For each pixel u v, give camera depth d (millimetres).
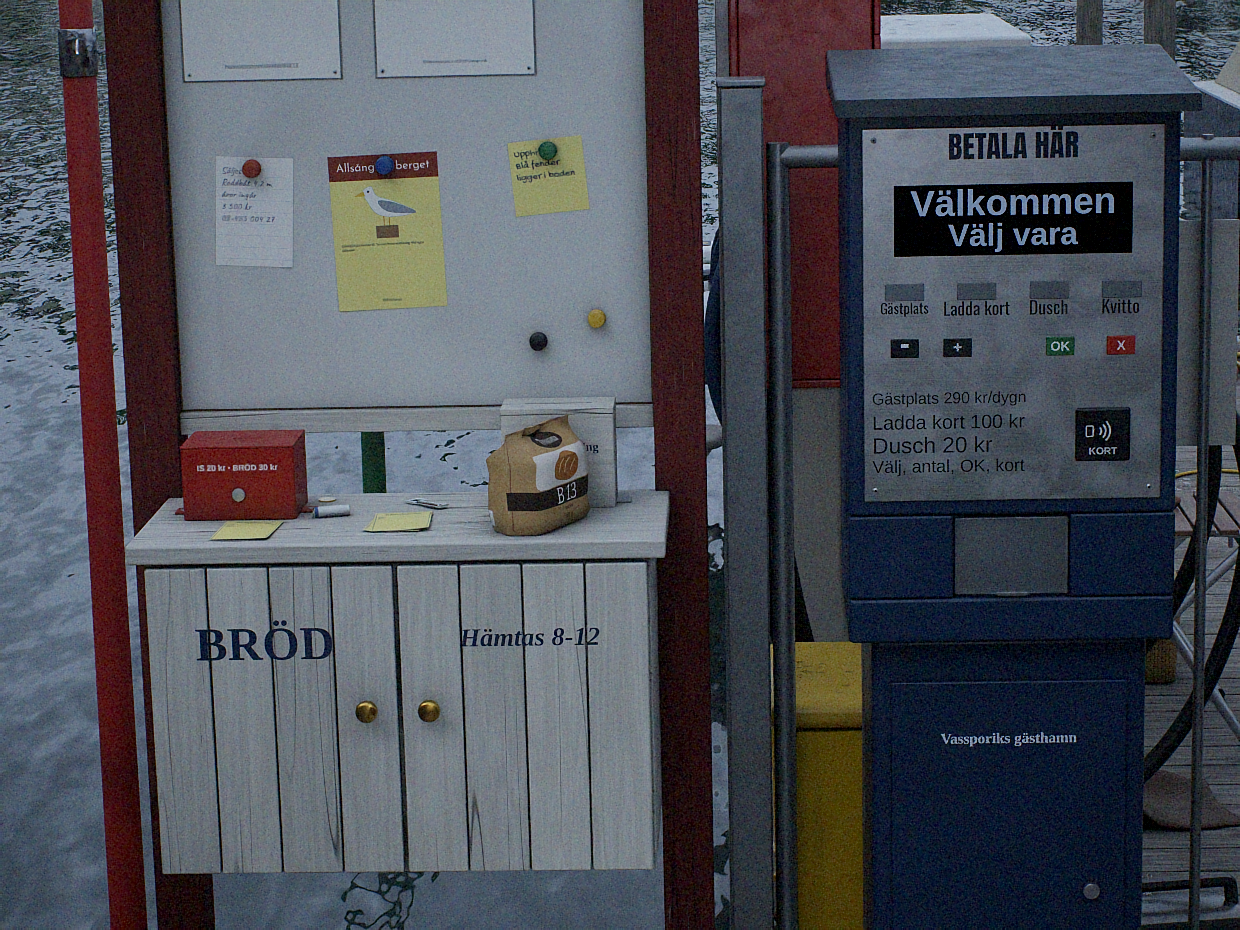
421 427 3942
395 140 3877
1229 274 4020
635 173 3874
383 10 3840
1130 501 3708
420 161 3881
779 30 4037
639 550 3652
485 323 3923
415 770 3723
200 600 3687
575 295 3911
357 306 3924
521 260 3904
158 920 4086
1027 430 3691
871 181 3633
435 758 3718
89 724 7839
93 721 7866
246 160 3889
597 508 3833
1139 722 3800
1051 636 3748
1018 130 3614
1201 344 4020
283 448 3791
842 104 3549
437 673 3695
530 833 3847
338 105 3870
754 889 4181
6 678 8310
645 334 3918
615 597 3666
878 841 3846
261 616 3688
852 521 3727
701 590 3959
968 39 4535
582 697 3695
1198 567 4084
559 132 3866
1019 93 3557
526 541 3658
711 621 8753
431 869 3750
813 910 4281
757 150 3963
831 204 4085
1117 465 3696
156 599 3689
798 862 4264
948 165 3626
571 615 3673
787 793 4165
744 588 4090
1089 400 3680
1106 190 3624
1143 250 3639
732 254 3994
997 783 3819
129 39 3834
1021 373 3676
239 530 3747
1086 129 3610
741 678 4117
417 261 3909
